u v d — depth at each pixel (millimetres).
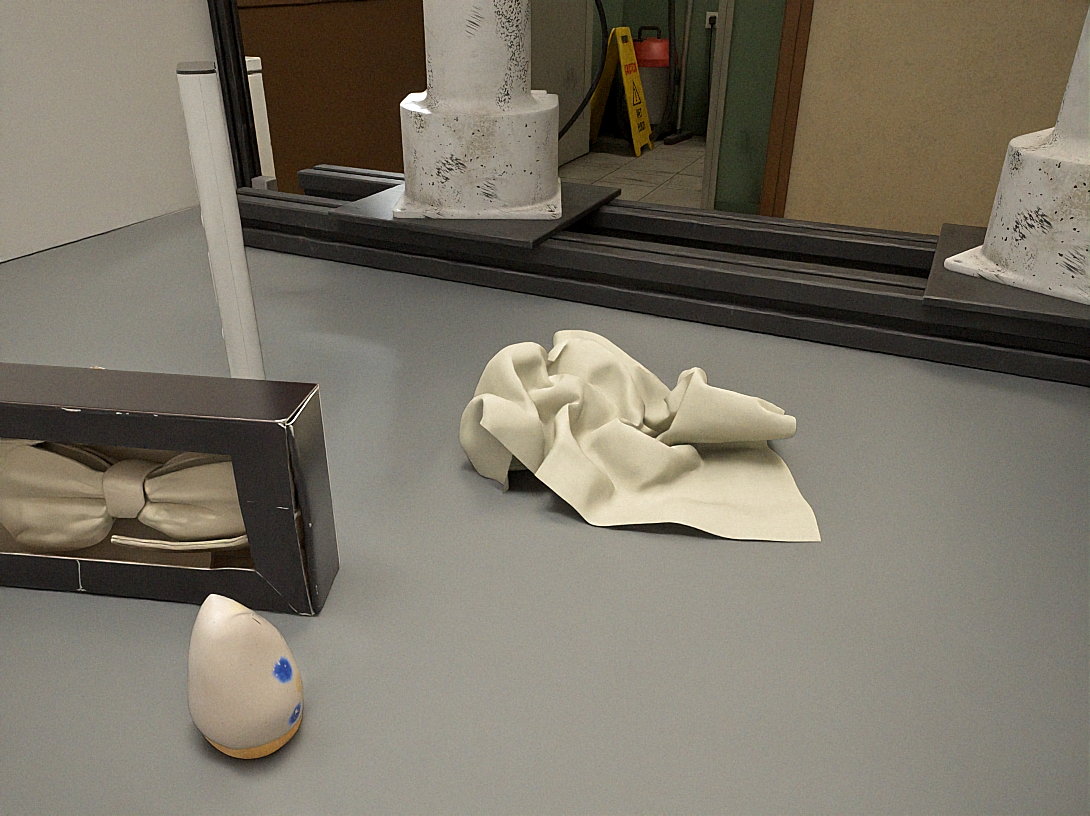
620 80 4963
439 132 643
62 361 541
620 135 5205
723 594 346
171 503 328
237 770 271
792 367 538
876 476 425
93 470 325
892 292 541
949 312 529
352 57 1939
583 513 386
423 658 313
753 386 514
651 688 301
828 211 2067
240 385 320
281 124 1774
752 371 533
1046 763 275
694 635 325
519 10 636
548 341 573
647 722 288
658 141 5038
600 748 278
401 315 614
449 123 638
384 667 309
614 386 435
